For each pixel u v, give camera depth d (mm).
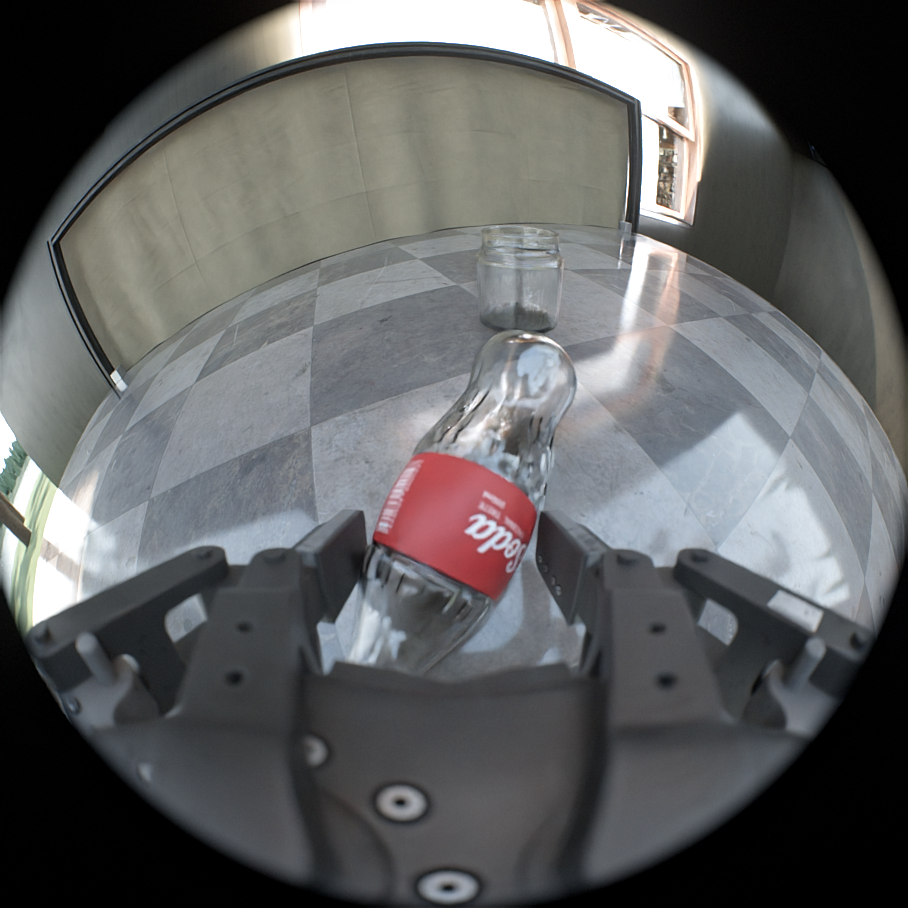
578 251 427
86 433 292
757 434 132
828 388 154
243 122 218
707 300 298
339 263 501
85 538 119
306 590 53
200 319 502
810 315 1242
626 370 185
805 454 110
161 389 280
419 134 415
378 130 379
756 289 1565
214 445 179
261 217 442
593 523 118
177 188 252
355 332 257
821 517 75
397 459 153
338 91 253
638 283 316
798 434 123
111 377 414
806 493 91
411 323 254
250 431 182
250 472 157
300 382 213
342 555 73
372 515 132
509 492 81
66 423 1028
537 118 411
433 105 357
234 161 291
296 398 200
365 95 285
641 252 477
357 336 250
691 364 188
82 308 245
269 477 153
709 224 935
